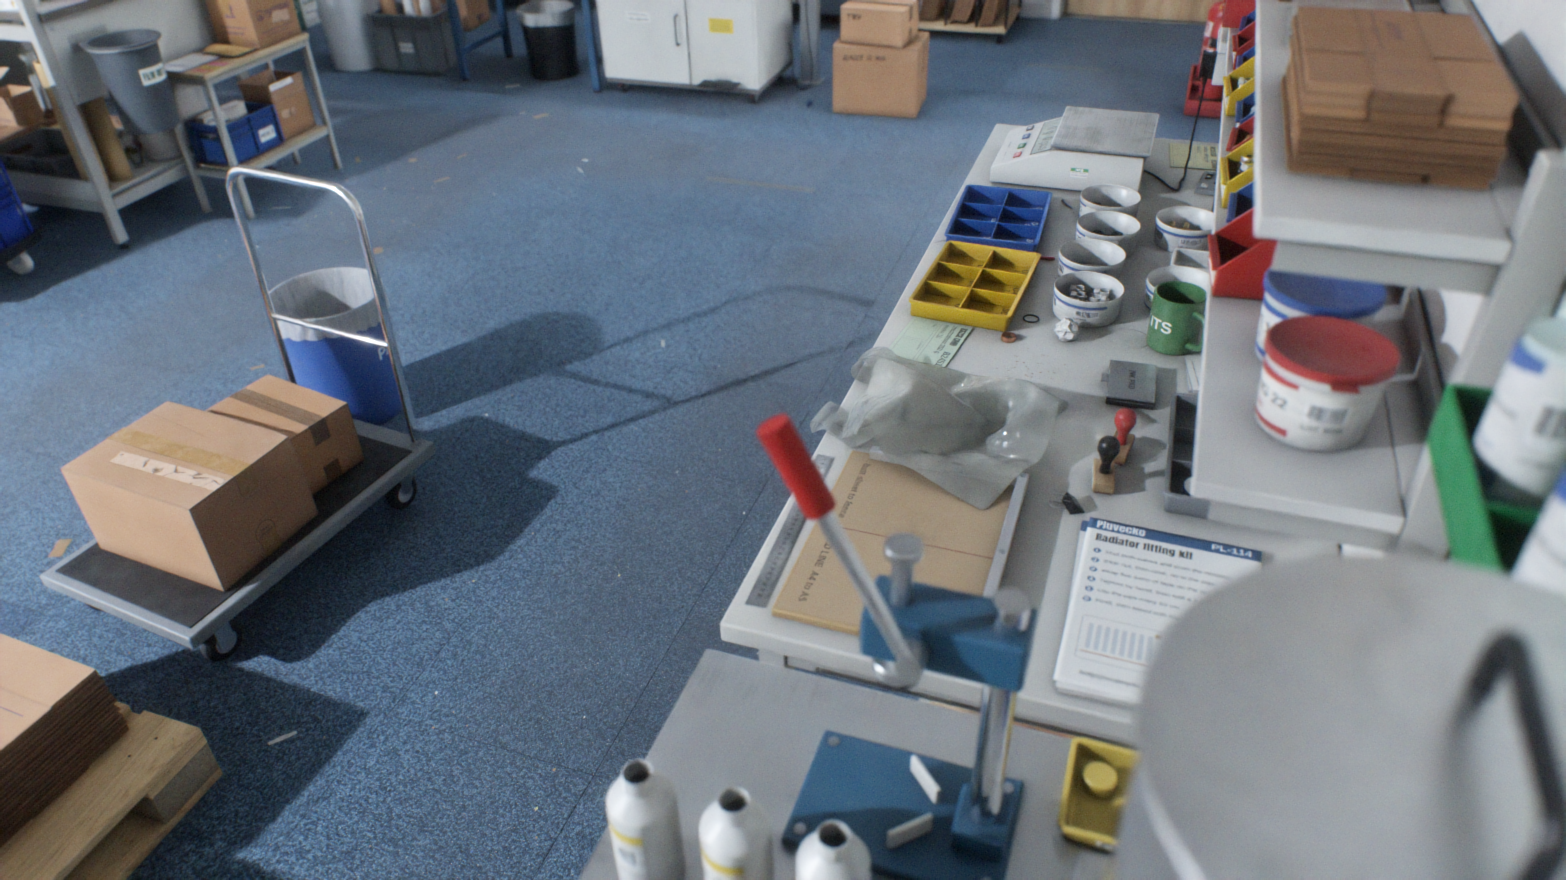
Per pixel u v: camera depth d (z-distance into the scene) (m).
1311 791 0.376
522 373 3.501
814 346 3.586
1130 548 1.374
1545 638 0.431
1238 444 1.040
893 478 1.500
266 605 2.653
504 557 2.772
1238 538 1.396
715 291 3.924
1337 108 0.874
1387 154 0.878
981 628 0.881
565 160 5.026
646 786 0.941
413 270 4.136
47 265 4.267
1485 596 0.451
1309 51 0.938
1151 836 0.395
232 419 2.606
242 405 2.766
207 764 2.198
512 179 4.855
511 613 2.606
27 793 1.977
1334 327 1.043
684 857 1.044
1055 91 5.621
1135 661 1.220
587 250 4.234
